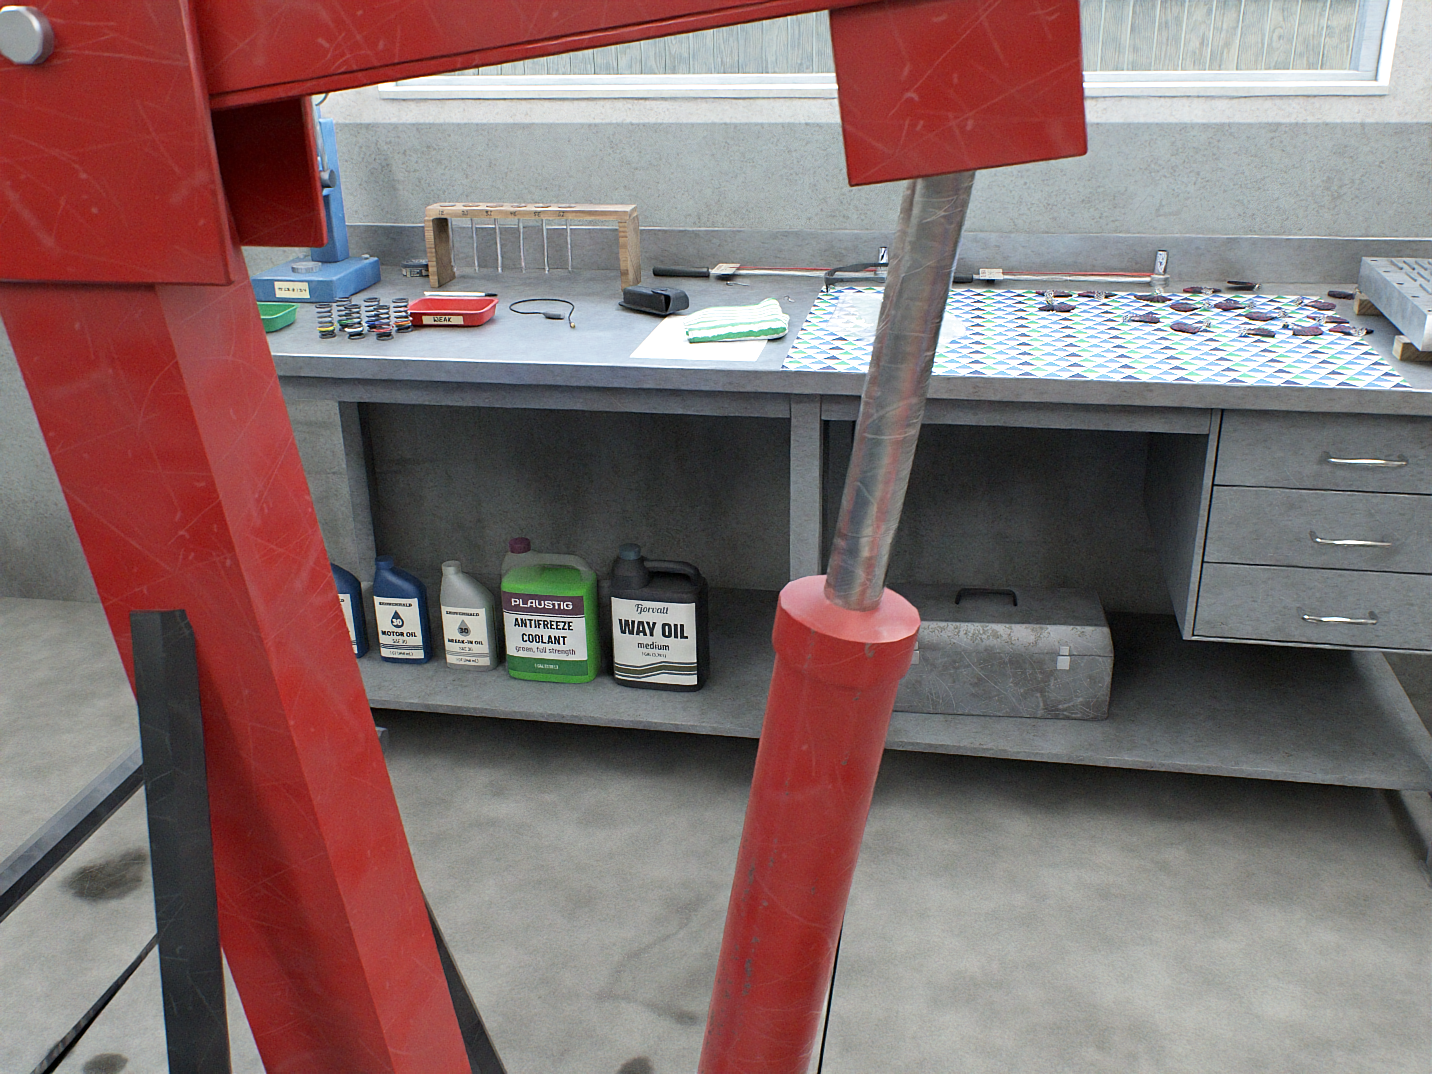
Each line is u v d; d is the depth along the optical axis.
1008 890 2.352
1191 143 2.616
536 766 2.751
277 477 0.667
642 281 2.783
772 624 2.949
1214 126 2.597
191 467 0.615
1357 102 2.536
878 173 0.519
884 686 0.616
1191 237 2.656
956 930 2.256
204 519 0.625
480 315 2.430
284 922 0.712
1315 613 2.197
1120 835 2.495
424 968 0.783
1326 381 2.022
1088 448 2.884
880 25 0.498
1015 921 2.275
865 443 0.581
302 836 0.687
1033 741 2.482
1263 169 2.610
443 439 3.156
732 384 2.167
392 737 2.867
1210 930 2.245
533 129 2.839
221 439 0.623
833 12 0.499
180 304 0.600
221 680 0.659
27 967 2.213
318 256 2.769
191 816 0.652
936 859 2.438
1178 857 2.430
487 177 2.896
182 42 0.529
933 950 2.211
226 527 0.624
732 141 2.773
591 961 2.202
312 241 0.645
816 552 2.313
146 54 0.534
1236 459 2.124
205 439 0.611
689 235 2.836
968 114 0.504
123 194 0.559
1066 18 0.486
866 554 0.598
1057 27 0.488
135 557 0.640
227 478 0.625
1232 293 2.582
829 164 2.756
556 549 3.213
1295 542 2.158
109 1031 2.074
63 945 2.263
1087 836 2.494
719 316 2.349
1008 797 2.617
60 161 0.558
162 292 0.588
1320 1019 2.051
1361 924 2.252
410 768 2.753
